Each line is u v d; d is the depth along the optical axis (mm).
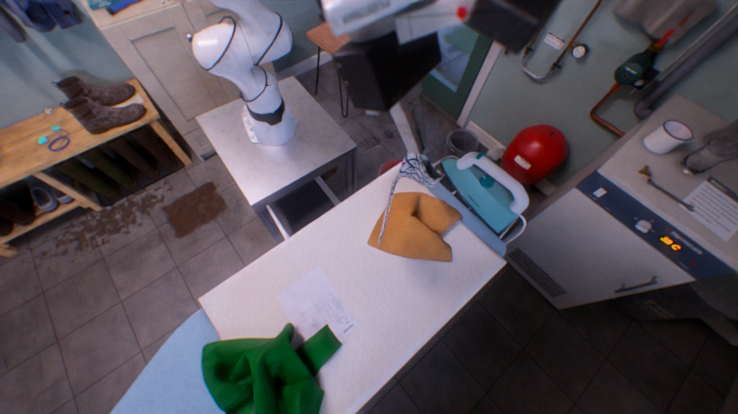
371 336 651
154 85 1383
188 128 1656
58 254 1591
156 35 1254
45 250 1599
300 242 744
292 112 1094
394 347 637
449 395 1342
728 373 1429
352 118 2160
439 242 731
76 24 1268
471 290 699
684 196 903
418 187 846
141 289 1518
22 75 1354
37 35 1294
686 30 1004
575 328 1504
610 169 943
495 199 771
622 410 1339
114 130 1453
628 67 1099
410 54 269
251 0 657
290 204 1510
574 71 1387
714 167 963
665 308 1332
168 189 1811
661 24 1017
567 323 1514
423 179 415
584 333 1494
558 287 1421
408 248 730
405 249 732
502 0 170
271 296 685
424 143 355
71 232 1654
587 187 1023
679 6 973
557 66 1373
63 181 1603
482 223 800
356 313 673
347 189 1279
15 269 1544
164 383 595
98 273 1550
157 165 1890
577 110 1472
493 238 778
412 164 407
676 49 1084
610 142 1433
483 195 787
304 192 1548
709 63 1039
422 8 214
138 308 1473
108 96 1477
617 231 1025
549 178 1818
